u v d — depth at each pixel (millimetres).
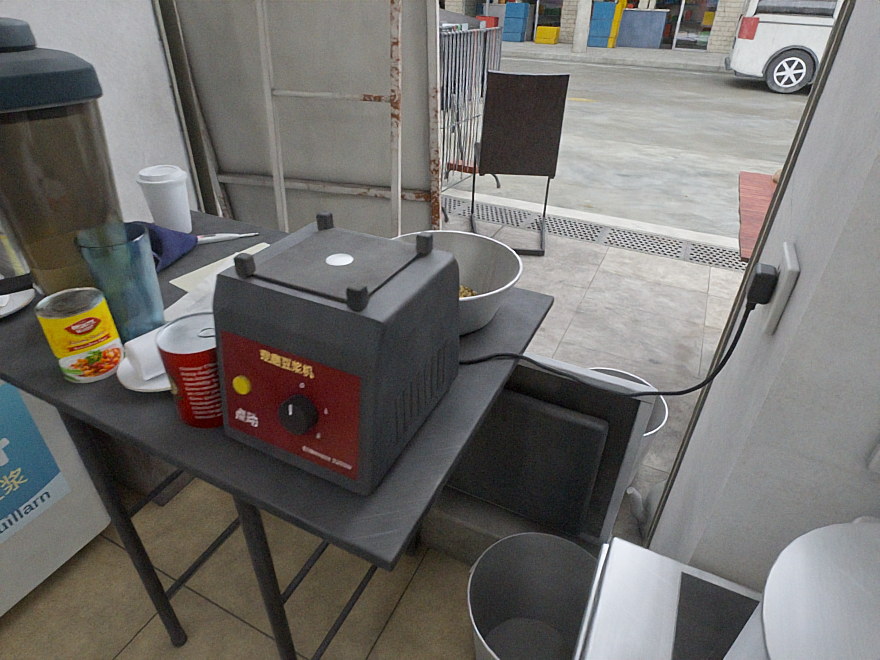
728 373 821
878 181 429
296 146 1540
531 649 1190
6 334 777
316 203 1656
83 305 662
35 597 1267
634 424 939
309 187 1593
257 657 1166
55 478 1202
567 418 969
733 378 769
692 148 5083
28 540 1180
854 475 556
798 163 723
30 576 1205
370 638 1206
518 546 1139
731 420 701
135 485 1511
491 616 1202
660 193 3919
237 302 518
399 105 1258
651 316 2430
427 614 1255
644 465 1666
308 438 533
